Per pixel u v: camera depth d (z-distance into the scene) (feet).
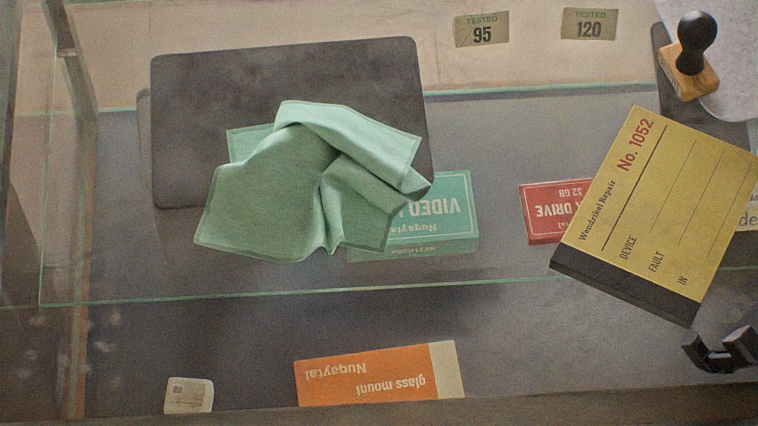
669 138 3.541
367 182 3.450
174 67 4.394
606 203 3.448
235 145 3.586
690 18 3.476
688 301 3.311
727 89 3.652
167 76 4.377
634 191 3.465
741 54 3.707
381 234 3.453
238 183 3.444
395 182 3.440
